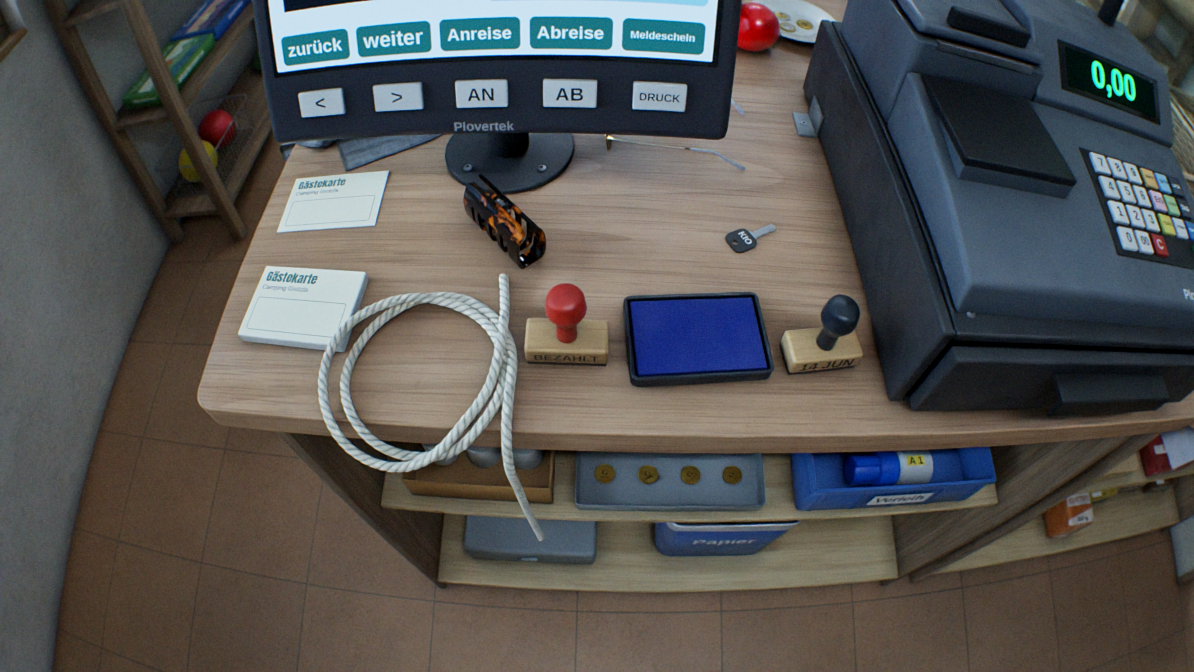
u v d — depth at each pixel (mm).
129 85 1397
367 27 416
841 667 1167
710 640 1209
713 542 1091
